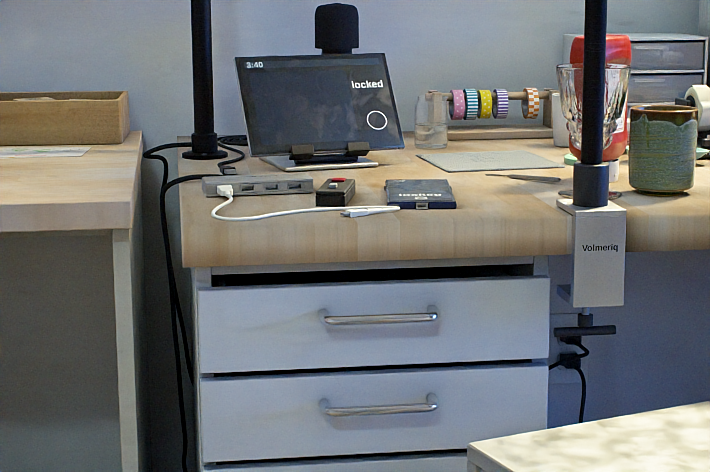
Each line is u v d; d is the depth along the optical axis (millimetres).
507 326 1383
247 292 1339
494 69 2044
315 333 1357
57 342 2034
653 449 1204
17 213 1385
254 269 1353
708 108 1747
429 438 1395
